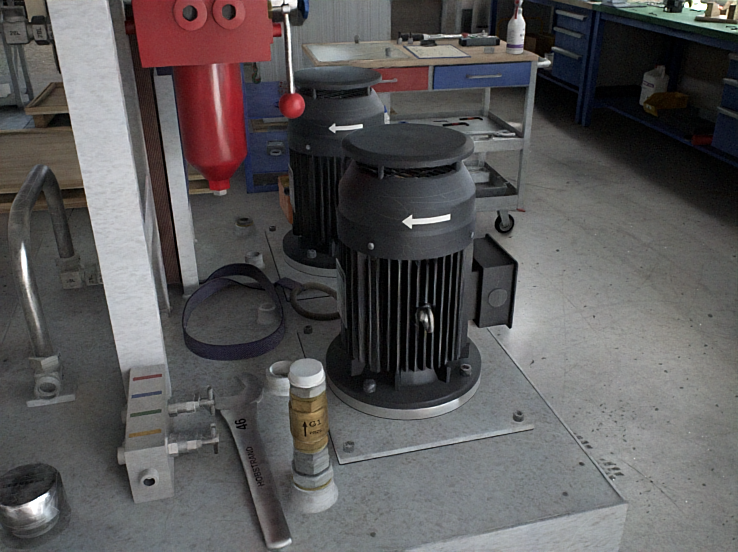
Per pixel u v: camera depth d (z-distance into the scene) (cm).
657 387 227.3
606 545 91.6
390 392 102.9
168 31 87.7
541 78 670.0
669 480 189.7
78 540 84.0
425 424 101.5
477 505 88.7
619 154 452.4
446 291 98.7
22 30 113.8
